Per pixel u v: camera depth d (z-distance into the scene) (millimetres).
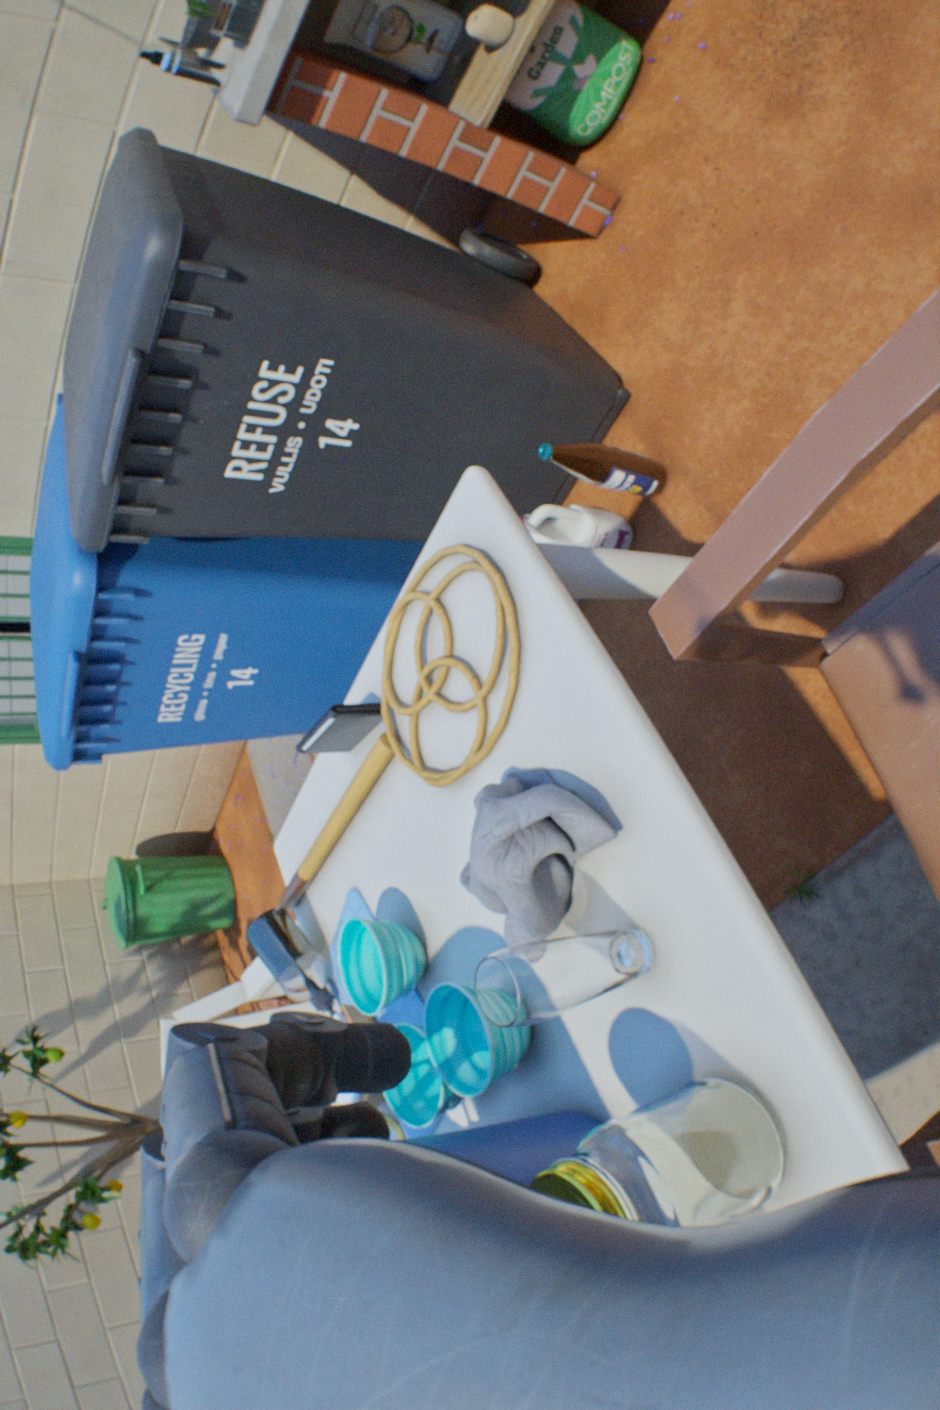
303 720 1908
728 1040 518
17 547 2155
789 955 500
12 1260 2392
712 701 1404
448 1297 55
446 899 805
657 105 1423
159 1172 113
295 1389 55
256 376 1147
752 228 1270
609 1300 51
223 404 1159
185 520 1300
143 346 1000
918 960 1066
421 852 843
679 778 574
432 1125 830
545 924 598
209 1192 72
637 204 1495
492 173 1388
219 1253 66
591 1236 59
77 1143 2349
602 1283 53
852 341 1135
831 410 508
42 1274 2413
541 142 1737
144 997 3432
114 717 1591
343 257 1177
